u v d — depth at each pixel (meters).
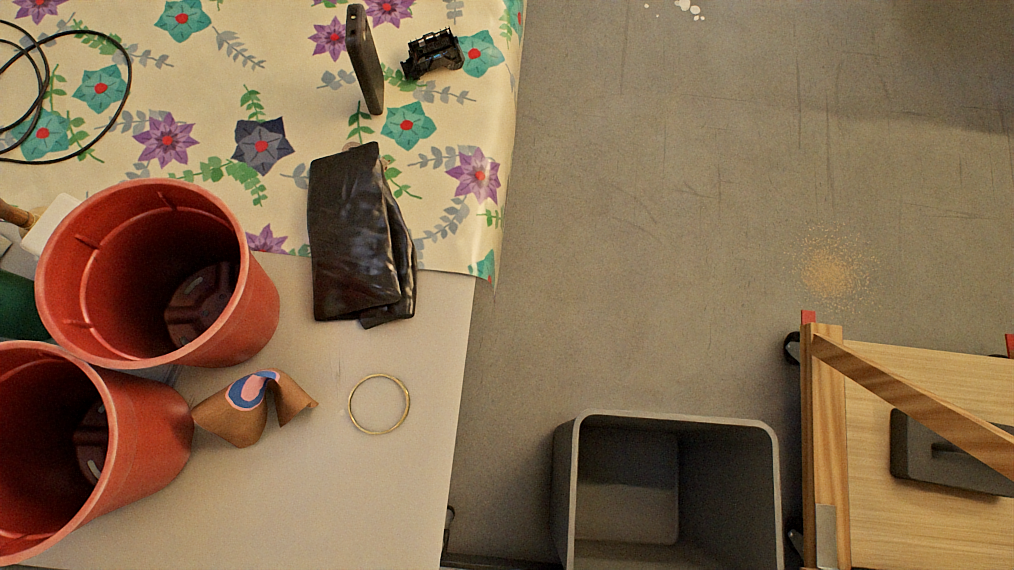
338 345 0.603
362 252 0.589
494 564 1.129
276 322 0.594
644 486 1.238
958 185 1.457
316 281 0.598
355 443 0.580
